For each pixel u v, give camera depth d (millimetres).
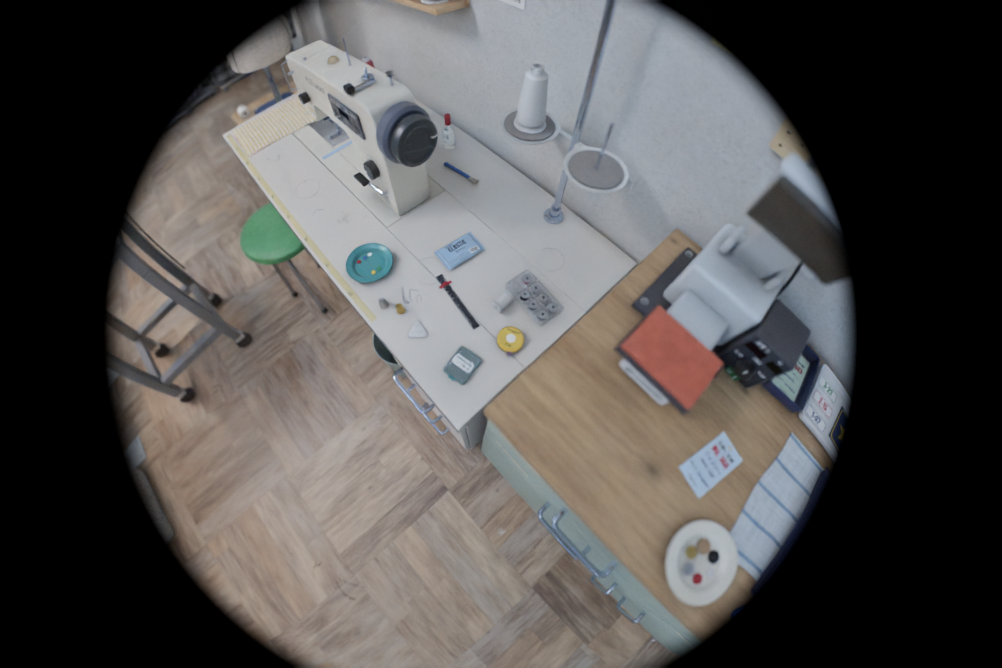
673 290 490
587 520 402
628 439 442
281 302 1513
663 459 431
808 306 480
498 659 983
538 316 658
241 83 2359
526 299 677
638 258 734
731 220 511
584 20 469
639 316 517
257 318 1478
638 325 425
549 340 651
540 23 529
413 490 1207
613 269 720
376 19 844
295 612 1020
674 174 542
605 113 566
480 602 1060
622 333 505
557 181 776
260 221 1150
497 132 819
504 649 997
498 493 1207
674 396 385
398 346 642
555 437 443
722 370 483
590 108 582
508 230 758
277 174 834
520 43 590
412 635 1011
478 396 605
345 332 1456
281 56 881
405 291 691
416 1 589
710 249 444
